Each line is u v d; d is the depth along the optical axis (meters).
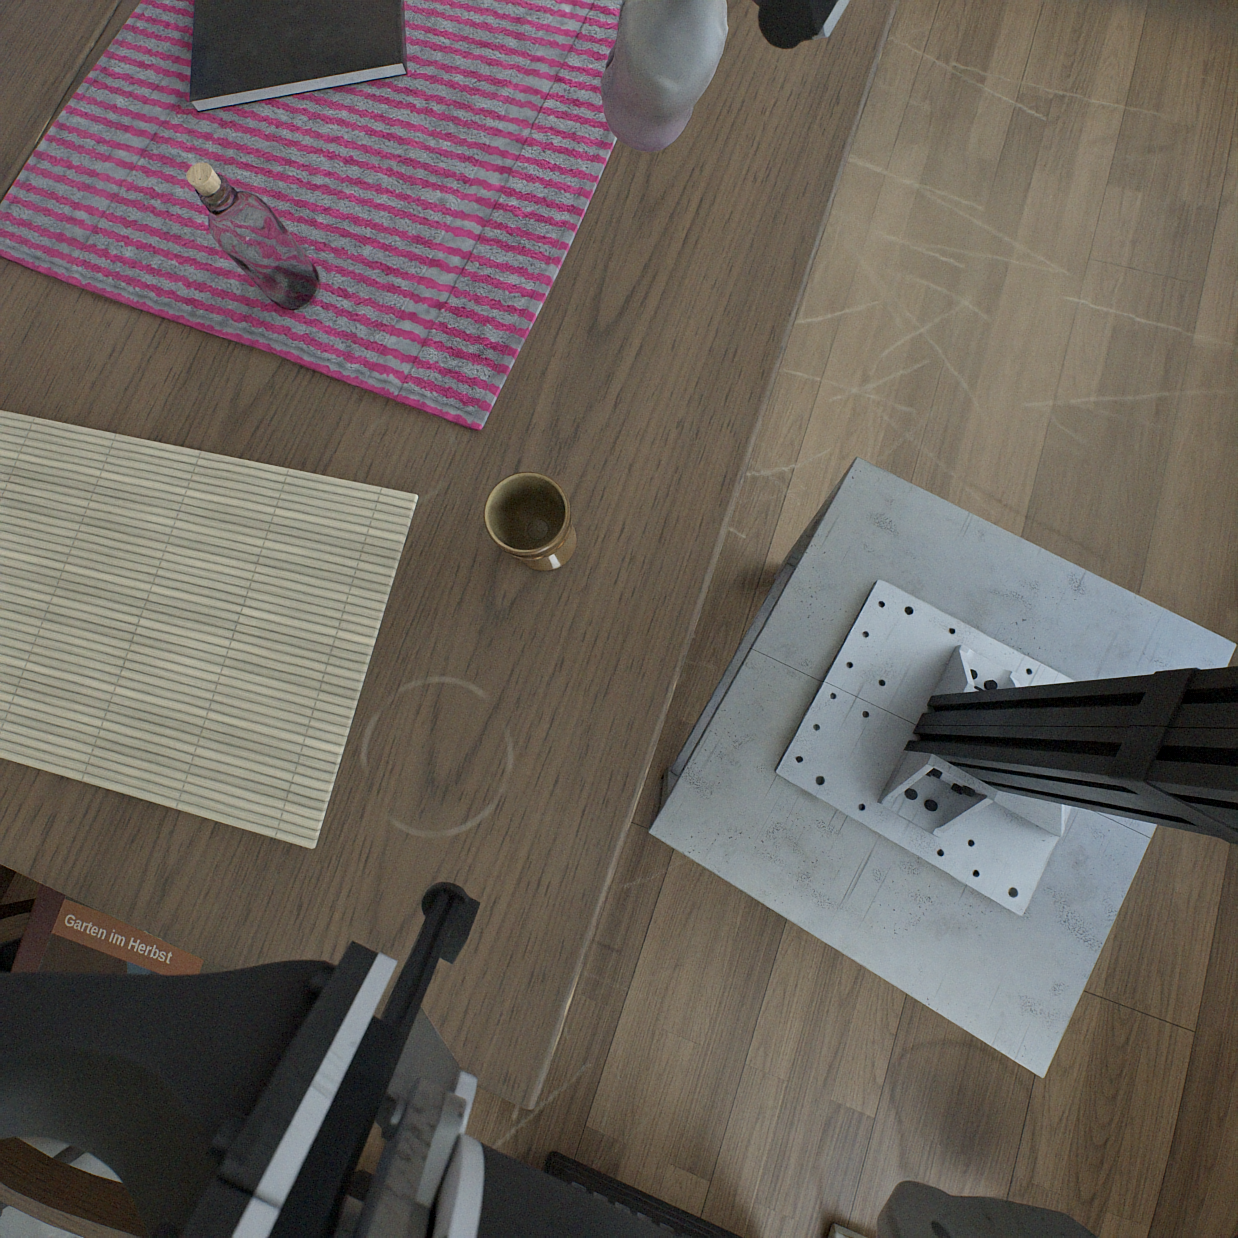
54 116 0.520
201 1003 0.113
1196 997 0.968
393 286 0.455
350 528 0.421
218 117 0.499
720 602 1.149
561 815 0.378
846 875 0.612
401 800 0.387
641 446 0.419
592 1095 1.011
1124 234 1.223
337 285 0.459
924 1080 0.977
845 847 0.617
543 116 0.473
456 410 0.431
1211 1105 0.938
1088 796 0.392
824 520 0.682
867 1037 0.995
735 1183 0.971
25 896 1.149
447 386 0.435
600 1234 0.101
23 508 0.445
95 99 0.514
